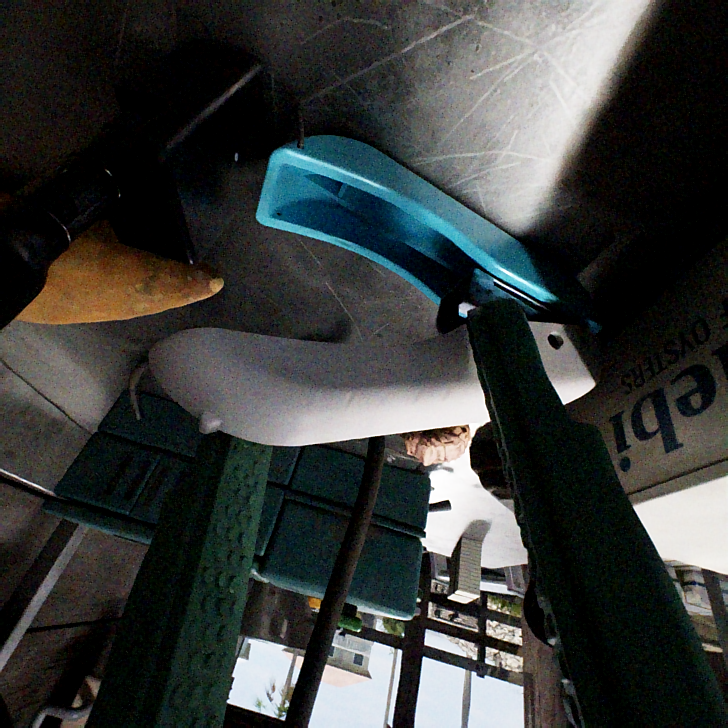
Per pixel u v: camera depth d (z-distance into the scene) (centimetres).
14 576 54.0
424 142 11.4
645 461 11.1
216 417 7.0
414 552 29.8
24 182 16.9
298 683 12.0
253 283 18.7
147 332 25.5
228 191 10.7
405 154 11.9
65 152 15.0
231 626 7.1
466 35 9.2
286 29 10.0
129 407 32.6
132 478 29.6
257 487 8.8
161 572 6.7
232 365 6.7
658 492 10.4
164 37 10.8
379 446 16.4
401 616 27.5
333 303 18.4
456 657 492.7
